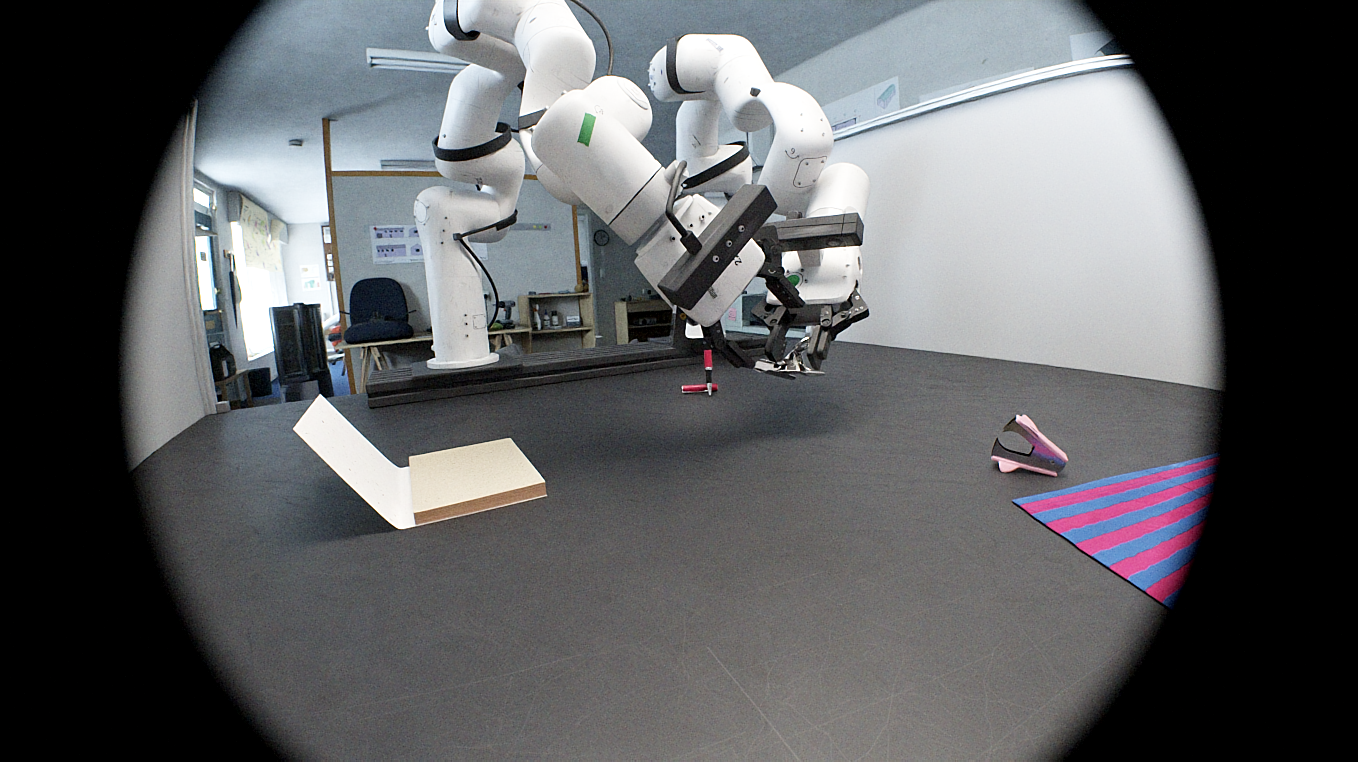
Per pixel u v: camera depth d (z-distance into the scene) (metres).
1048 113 0.785
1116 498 0.328
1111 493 0.338
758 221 0.411
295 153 3.945
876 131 1.122
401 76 2.771
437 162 0.759
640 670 0.213
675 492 0.402
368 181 3.475
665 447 0.514
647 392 0.780
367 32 2.193
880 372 0.863
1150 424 0.490
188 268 0.687
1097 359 0.779
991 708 0.173
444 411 0.708
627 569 0.295
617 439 0.547
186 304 0.688
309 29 2.034
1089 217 0.758
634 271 7.236
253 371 4.971
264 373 5.064
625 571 0.292
